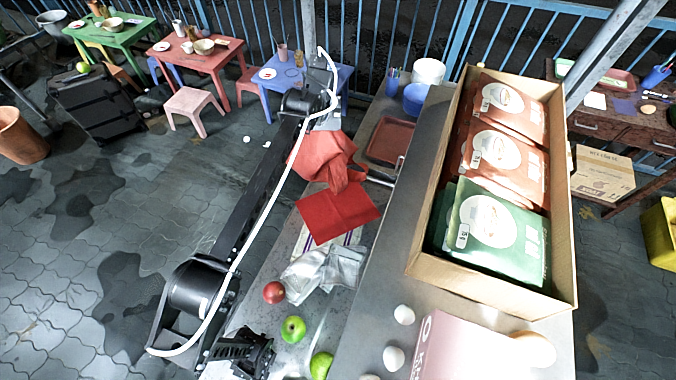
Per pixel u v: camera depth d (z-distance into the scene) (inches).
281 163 21.57
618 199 77.14
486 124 20.28
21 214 81.07
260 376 30.08
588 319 65.64
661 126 56.90
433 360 12.93
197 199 83.79
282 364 33.79
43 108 105.95
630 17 20.34
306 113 23.12
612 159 75.71
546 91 23.72
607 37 24.80
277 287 35.97
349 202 46.19
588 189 76.48
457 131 23.91
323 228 43.57
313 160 35.61
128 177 88.27
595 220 79.82
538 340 14.53
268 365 31.72
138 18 106.62
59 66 120.61
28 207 82.34
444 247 16.11
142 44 129.97
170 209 81.93
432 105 26.99
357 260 40.44
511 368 12.76
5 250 75.08
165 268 72.37
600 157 76.09
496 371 12.70
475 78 25.10
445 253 15.99
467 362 12.89
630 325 64.94
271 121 100.49
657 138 59.19
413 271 17.20
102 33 100.73
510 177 18.16
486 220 16.01
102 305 67.45
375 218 44.57
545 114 22.96
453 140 22.01
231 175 88.66
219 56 92.76
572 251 14.96
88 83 80.79
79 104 82.95
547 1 63.77
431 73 63.81
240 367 31.06
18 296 68.60
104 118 89.30
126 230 78.26
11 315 66.25
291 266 39.96
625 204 73.83
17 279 70.86
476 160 18.41
